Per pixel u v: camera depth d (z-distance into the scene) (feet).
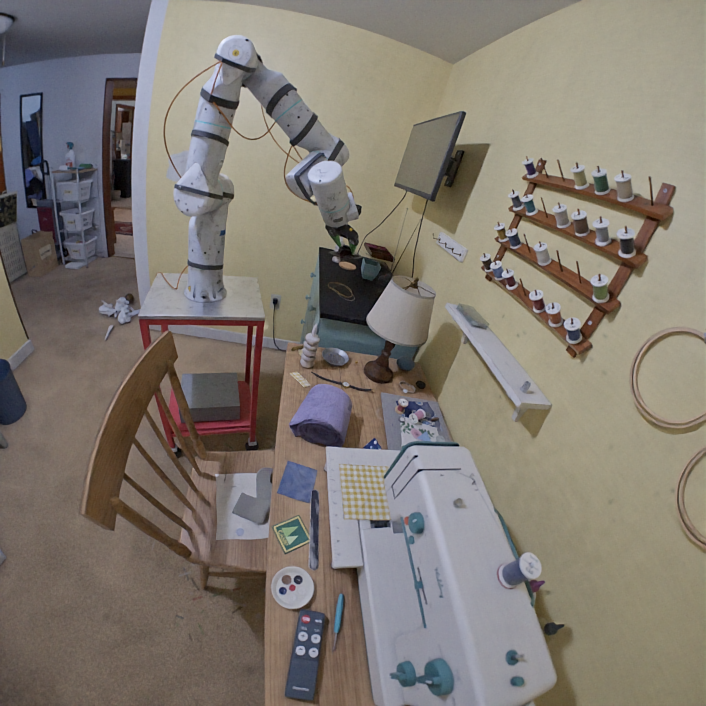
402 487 1.400
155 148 4.076
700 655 0.418
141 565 2.670
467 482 1.280
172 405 4.059
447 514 1.114
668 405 1.024
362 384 3.145
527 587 0.909
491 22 2.206
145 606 2.307
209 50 3.239
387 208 5.390
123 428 1.467
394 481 1.493
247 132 4.236
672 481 0.913
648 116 1.046
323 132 2.365
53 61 4.163
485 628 0.732
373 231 5.652
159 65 3.197
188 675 1.873
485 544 1.022
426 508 1.152
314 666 1.036
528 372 2.071
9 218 4.982
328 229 3.162
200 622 2.409
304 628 1.194
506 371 1.991
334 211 2.622
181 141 4.110
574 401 1.624
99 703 1.218
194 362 5.895
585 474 1.426
